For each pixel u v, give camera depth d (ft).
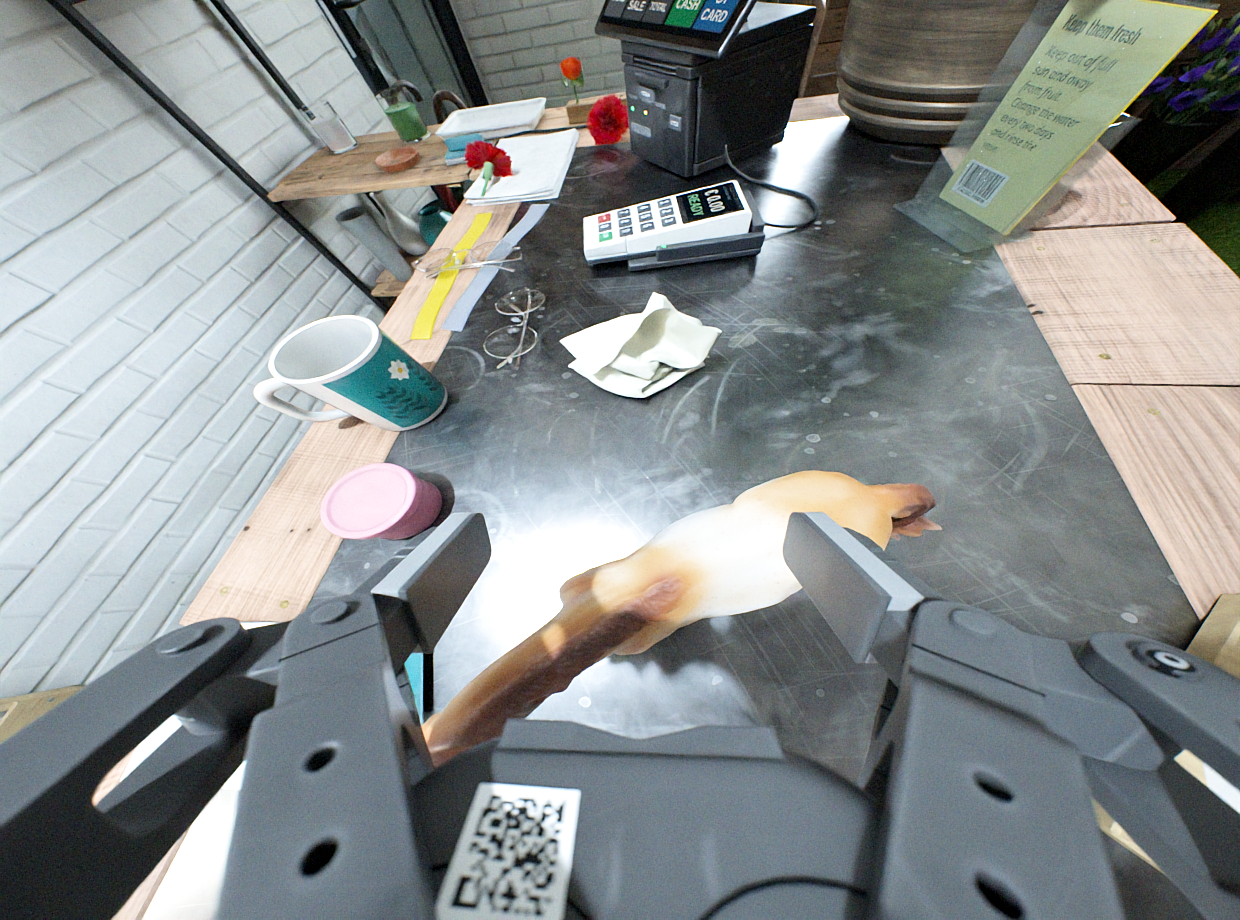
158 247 2.531
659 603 0.372
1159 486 0.721
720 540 0.420
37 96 2.029
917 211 1.245
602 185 1.651
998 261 1.078
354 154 3.226
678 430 0.946
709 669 0.677
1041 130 0.948
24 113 2.002
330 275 3.733
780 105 1.434
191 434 2.788
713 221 1.154
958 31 1.086
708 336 0.871
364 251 4.088
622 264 1.335
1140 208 1.102
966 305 1.014
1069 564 0.678
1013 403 0.851
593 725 0.660
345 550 0.911
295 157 3.330
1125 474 0.742
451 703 0.307
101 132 2.255
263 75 3.038
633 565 0.423
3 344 1.999
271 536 0.964
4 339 2.003
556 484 0.918
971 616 0.179
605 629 0.340
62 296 2.173
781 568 0.394
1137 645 0.164
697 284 1.220
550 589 0.792
